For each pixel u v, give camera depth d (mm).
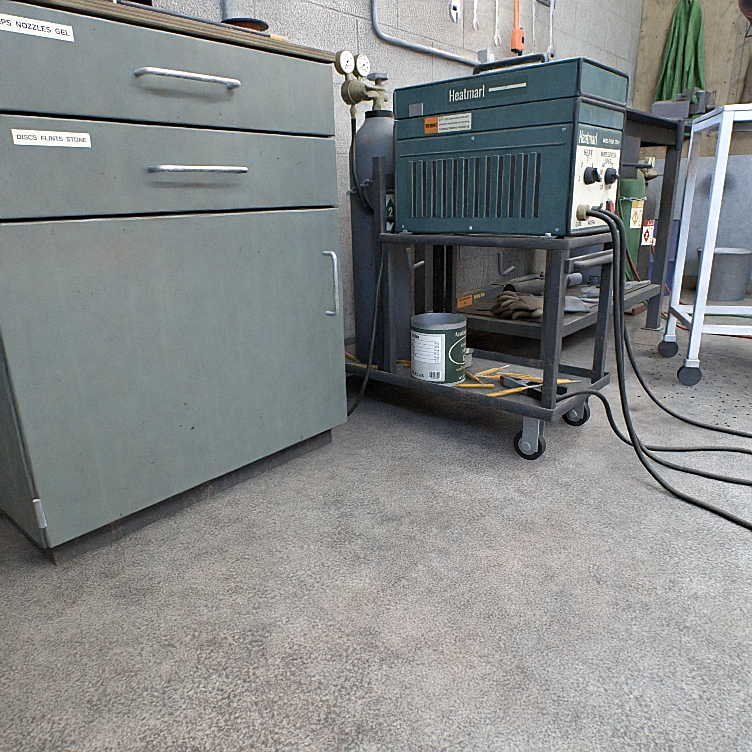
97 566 1036
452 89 1307
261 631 870
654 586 947
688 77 3346
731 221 3458
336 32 1761
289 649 834
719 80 3327
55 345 923
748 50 3207
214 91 1049
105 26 892
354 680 778
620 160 1357
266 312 1232
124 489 1059
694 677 768
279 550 1070
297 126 1204
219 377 1172
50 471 953
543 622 874
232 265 1146
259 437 1281
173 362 1087
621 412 1690
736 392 1830
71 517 994
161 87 975
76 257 922
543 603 914
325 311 1364
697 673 774
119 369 1010
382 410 1754
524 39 2567
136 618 904
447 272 1763
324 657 818
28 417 912
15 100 821
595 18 3051
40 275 888
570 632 853
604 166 1296
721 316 2913
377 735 698
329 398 1429
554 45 2777
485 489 1271
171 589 970
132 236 984
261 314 1223
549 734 693
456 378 1566
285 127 1181
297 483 1319
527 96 1200
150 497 1103
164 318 1057
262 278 1207
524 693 751
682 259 2102
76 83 876
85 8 865
